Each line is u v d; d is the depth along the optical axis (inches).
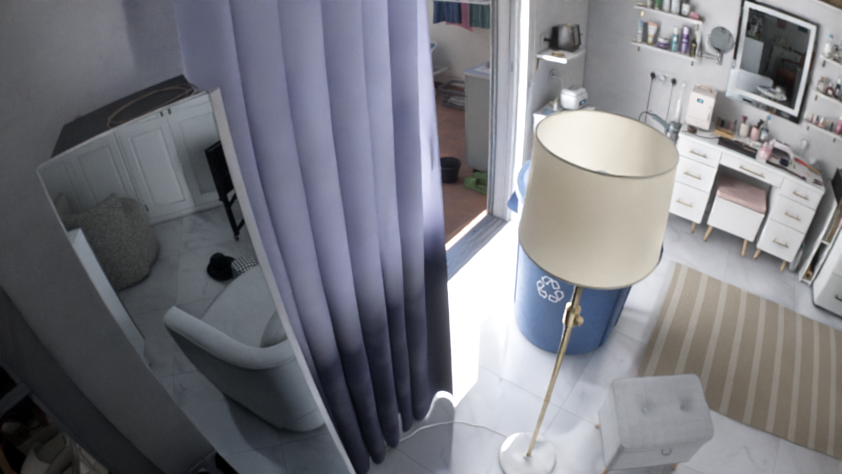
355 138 39.04
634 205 30.57
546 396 56.72
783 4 77.45
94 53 29.63
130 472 31.75
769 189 105.73
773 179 90.41
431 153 51.90
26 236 29.24
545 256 36.40
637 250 33.02
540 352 88.92
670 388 62.26
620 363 84.65
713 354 82.70
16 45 22.64
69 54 27.53
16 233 28.20
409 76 41.39
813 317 85.67
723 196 102.38
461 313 98.86
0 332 20.09
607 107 131.32
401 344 60.51
